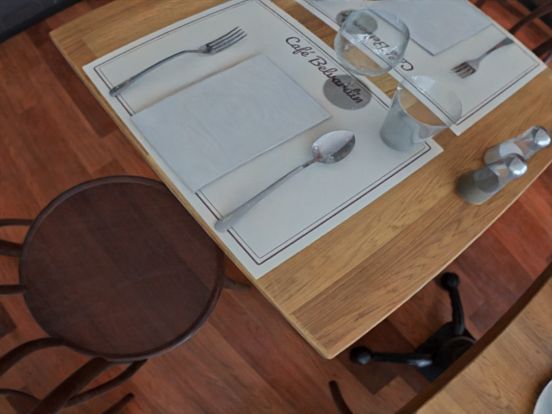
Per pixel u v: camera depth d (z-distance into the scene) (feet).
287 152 1.499
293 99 1.567
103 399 3.198
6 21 4.038
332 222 1.420
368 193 1.470
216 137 1.480
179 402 3.268
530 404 1.230
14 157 3.932
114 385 1.791
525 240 4.108
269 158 1.484
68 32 1.637
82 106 4.210
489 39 1.851
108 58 1.591
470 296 3.836
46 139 4.036
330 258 1.378
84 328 2.090
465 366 1.285
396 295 1.351
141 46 1.625
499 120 1.659
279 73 1.607
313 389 3.414
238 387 3.369
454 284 3.711
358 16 1.796
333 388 3.265
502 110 1.683
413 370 3.535
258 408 3.312
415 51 1.747
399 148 1.548
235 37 1.644
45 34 4.559
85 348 2.045
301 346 3.550
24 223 2.206
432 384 1.322
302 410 3.334
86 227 2.296
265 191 1.381
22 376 3.169
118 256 2.257
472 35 1.844
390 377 3.499
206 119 1.503
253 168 1.465
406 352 3.384
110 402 3.196
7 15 3.974
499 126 1.647
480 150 1.589
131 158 4.042
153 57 1.607
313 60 1.666
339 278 1.356
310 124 1.533
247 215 1.403
